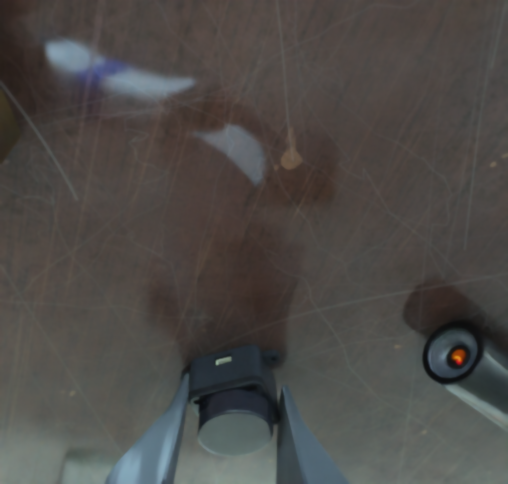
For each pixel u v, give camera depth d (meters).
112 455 0.306
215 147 0.193
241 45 0.171
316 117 0.188
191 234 0.216
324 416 0.297
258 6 0.165
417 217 0.217
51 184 0.198
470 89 0.185
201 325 0.248
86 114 0.182
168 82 0.177
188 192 0.204
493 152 0.201
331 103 0.185
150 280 0.229
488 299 0.248
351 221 0.216
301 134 0.192
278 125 0.189
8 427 0.284
